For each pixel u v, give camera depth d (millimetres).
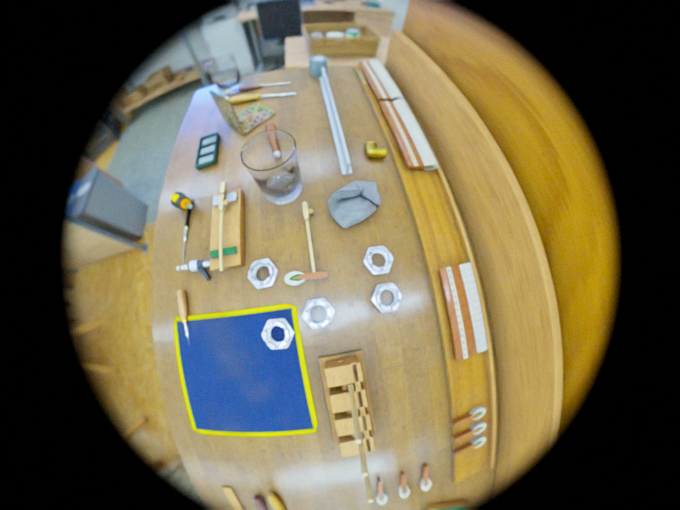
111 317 957
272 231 317
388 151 372
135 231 1056
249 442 232
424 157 333
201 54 1413
